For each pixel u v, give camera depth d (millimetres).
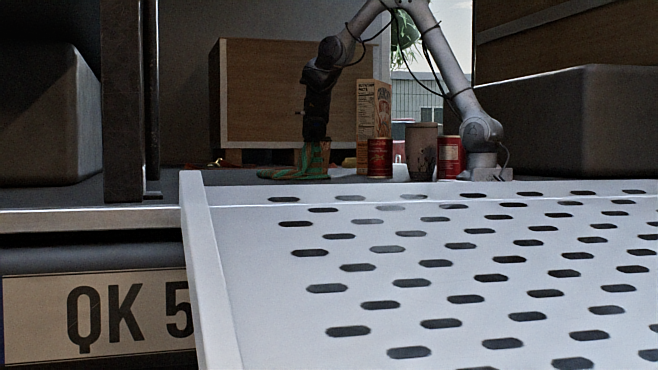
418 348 623
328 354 602
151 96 985
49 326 807
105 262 825
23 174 1322
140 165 928
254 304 669
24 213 820
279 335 623
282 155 3432
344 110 3210
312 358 594
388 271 761
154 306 841
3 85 1302
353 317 663
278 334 624
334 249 801
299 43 3129
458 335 650
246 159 3801
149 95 985
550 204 1009
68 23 1310
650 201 1062
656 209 1031
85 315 818
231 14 3730
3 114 1305
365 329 644
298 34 3845
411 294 717
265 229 835
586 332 676
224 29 3724
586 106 1698
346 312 671
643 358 641
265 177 1748
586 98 1697
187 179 870
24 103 1314
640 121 1732
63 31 1398
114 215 850
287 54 3116
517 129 2005
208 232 729
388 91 2164
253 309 660
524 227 917
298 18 3840
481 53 2836
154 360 849
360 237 839
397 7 1459
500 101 2099
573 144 1743
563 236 900
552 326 682
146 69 978
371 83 2019
